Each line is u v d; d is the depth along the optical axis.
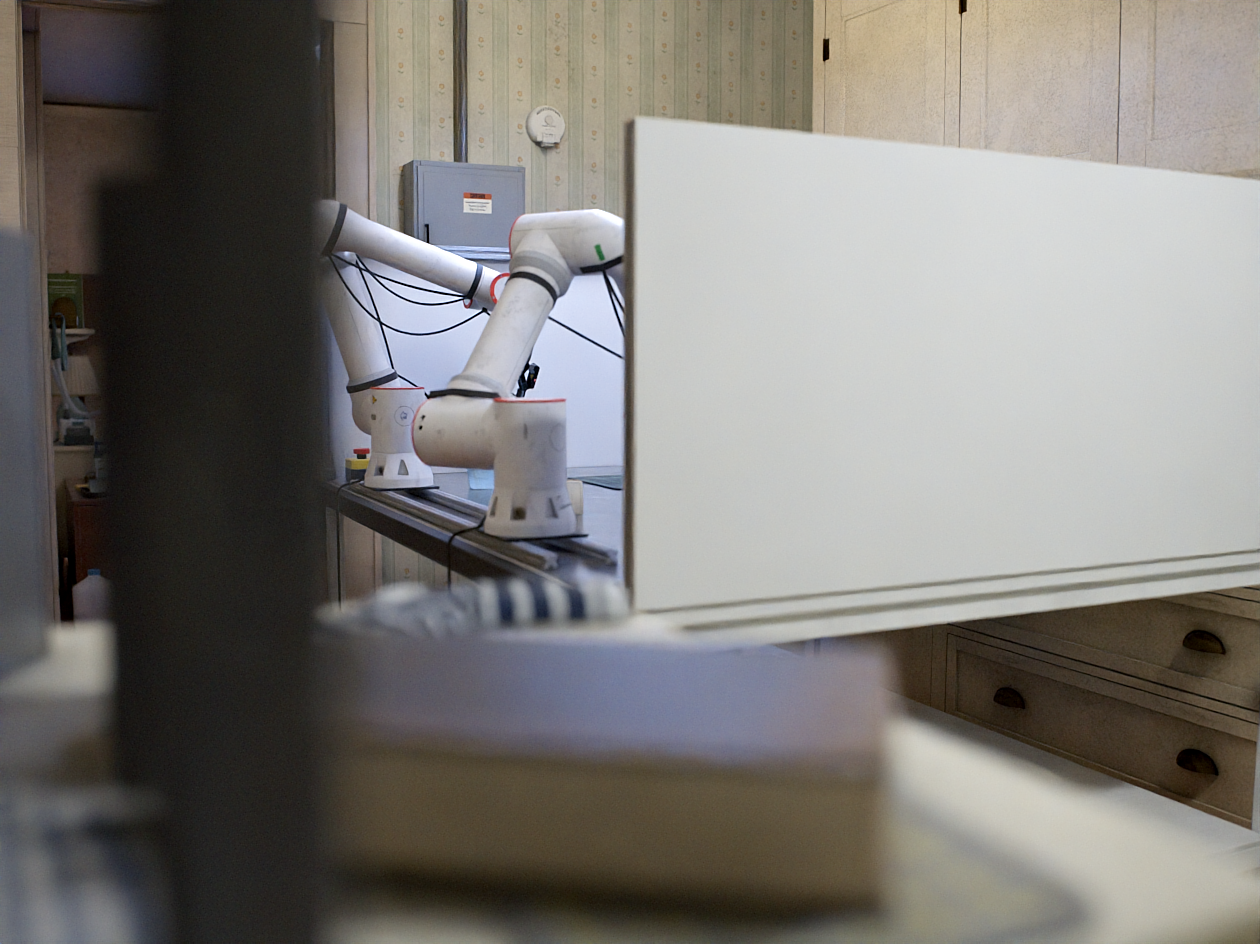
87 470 5.630
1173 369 1.874
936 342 1.675
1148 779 2.654
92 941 0.353
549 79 4.003
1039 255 1.740
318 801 0.195
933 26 3.163
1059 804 0.467
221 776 0.188
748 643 0.523
